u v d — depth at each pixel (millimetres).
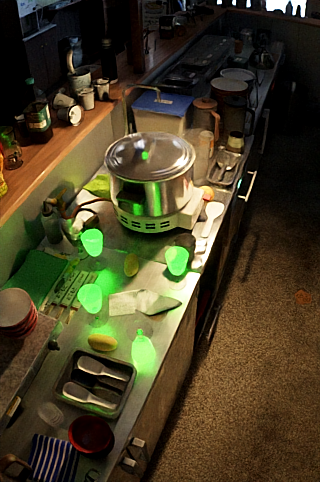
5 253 1229
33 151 1385
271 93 2635
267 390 1771
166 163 1243
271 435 1604
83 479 830
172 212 1343
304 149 3178
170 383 1343
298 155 3112
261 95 2195
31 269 1284
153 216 1313
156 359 1077
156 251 1358
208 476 1486
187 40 2278
